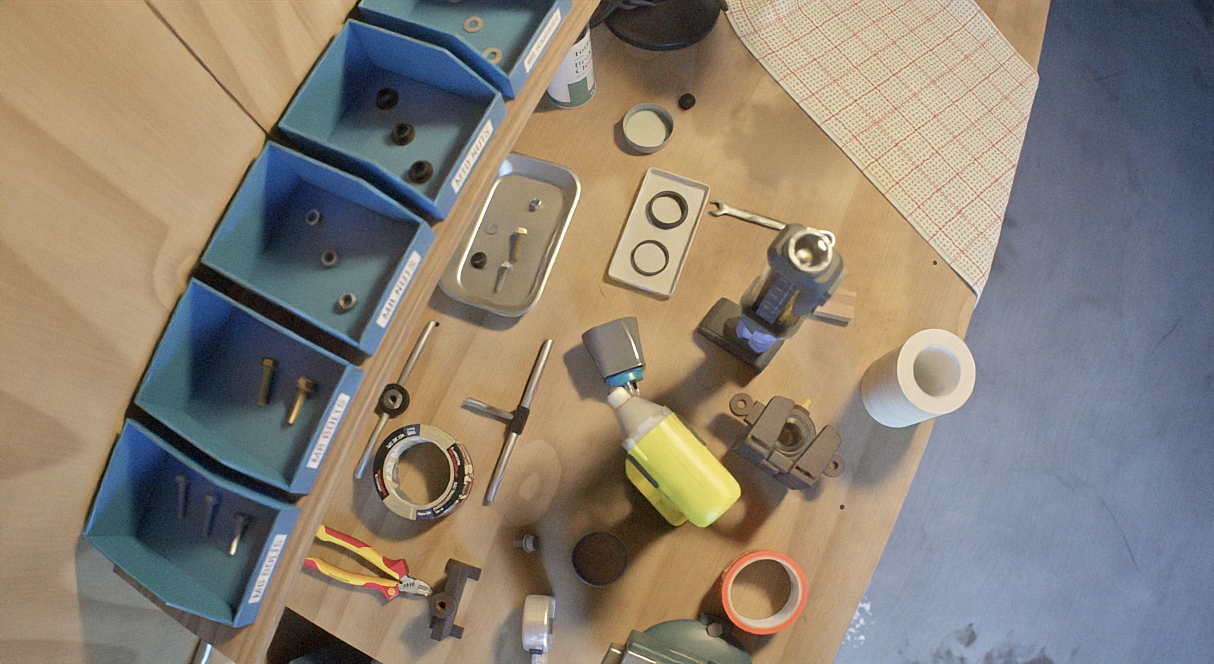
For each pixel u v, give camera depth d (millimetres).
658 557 862
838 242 941
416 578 858
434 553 865
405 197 573
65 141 346
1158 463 1745
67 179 360
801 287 590
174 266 499
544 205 954
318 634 1130
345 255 583
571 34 629
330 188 581
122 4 340
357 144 604
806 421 842
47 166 340
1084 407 1784
